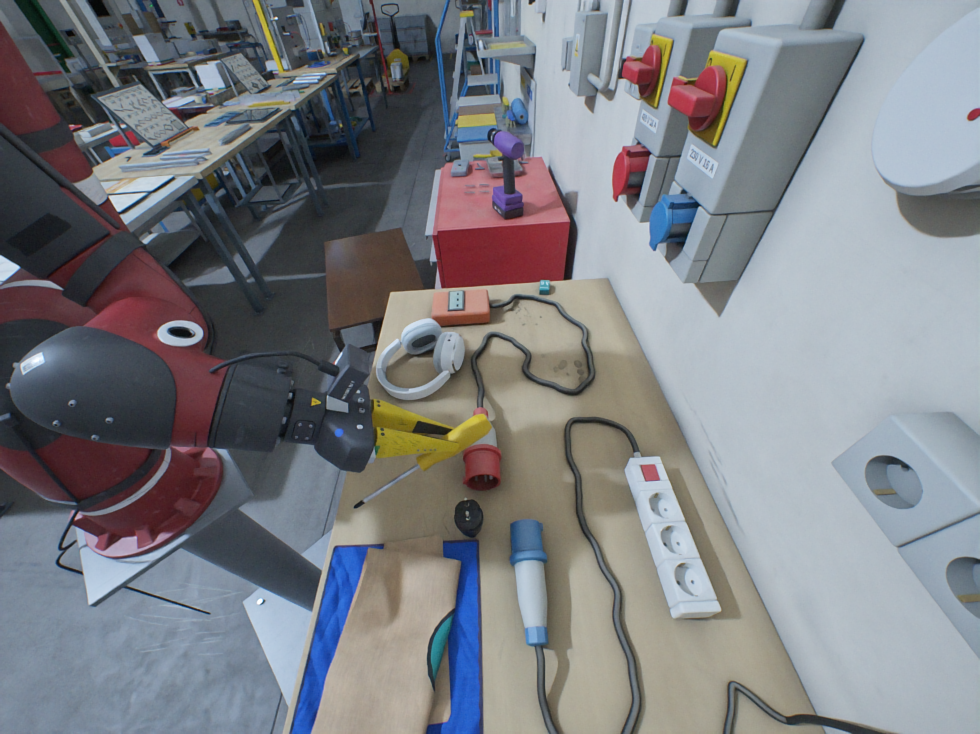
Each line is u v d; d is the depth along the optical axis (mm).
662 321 700
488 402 723
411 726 397
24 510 1602
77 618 1304
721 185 394
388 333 885
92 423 274
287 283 2754
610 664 439
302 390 373
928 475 246
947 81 220
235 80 3845
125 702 1139
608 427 668
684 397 638
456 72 4228
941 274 268
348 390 356
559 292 961
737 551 516
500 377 767
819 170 358
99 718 1116
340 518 580
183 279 2878
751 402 473
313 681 443
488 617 479
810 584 400
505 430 676
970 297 253
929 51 229
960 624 234
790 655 435
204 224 2057
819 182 359
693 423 614
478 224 1254
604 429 665
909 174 243
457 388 752
